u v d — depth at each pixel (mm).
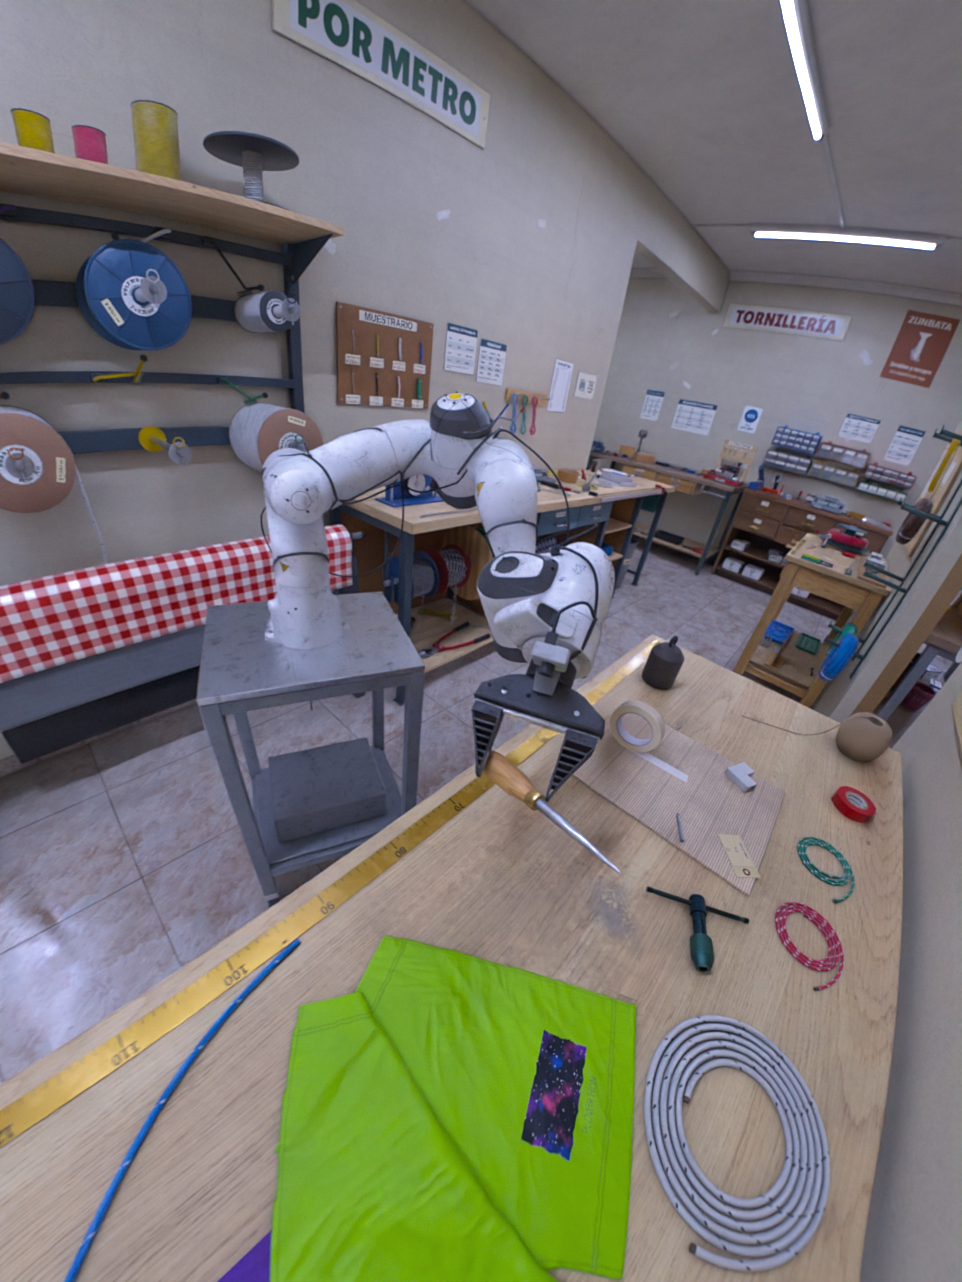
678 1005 394
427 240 1640
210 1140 272
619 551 3282
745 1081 341
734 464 4261
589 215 2167
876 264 2665
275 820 1096
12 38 692
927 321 2871
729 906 488
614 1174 283
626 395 4738
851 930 471
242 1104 295
